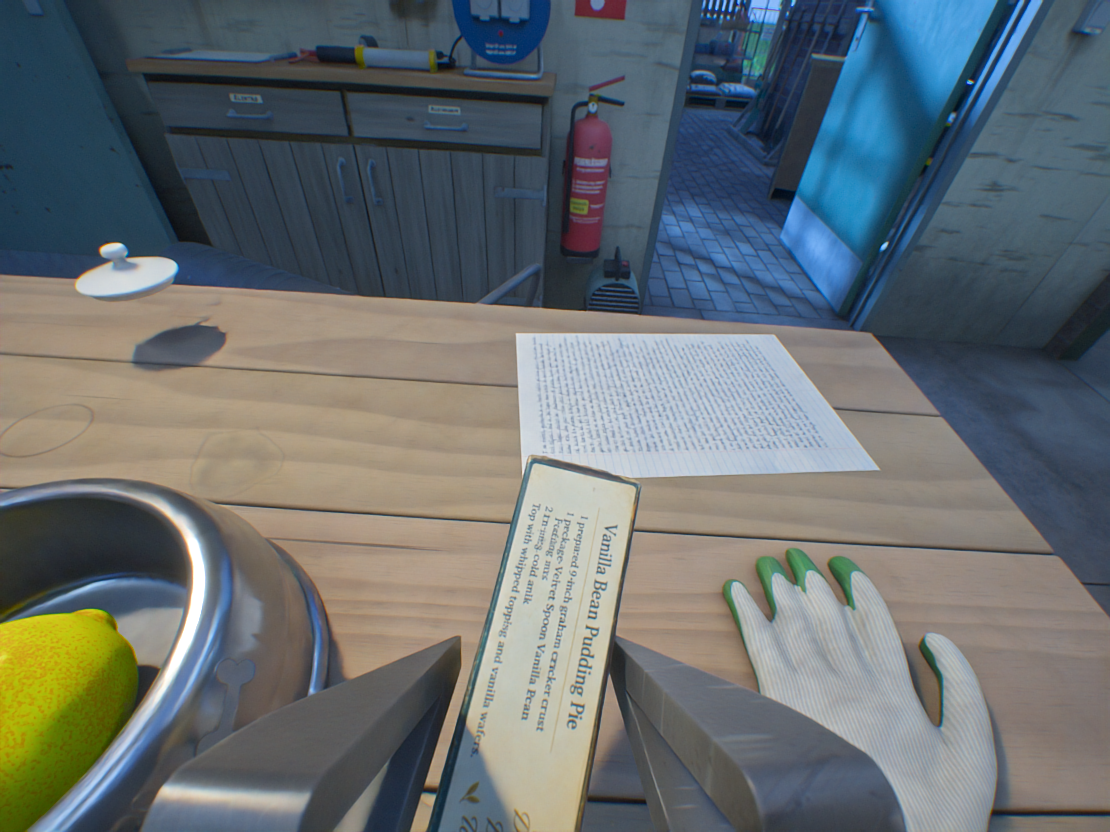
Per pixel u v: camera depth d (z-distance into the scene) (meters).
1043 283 1.855
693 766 0.077
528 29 1.193
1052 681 0.262
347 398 0.407
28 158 1.405
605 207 1.724
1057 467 1.492
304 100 1.288
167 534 0.230
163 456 0.347
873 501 0.356
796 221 2.629
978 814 0.200
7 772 0.154
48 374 0.408
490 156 1.374
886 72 1.907
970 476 0.382
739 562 0.309
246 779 0.058
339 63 1.274
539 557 0.120
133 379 0.409
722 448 0.388
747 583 0.298
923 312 1.967
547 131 1.341
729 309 2.148
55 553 0.242
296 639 0.225
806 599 0.275
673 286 2.284
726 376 0.464
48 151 1.388
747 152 4.620
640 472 0.363
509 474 0.354
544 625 0.114
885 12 1.939
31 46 1.204
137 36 1.406
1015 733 0.241
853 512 0.347
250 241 1.574
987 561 0.321
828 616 0.262
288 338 0.469
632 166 1.626
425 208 1.485
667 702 0.088
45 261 1.649
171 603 0.254
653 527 0.327
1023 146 1.529
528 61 1.431
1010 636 0.281
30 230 1.571
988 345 2.056
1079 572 1.198
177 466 0.340
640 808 0.211
